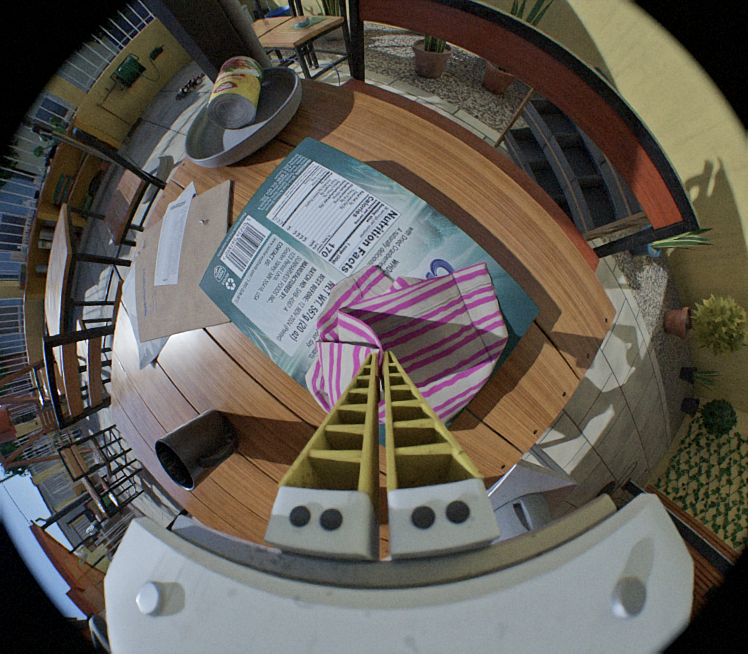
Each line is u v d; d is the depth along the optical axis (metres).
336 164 0.149
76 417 0.230
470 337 0.156
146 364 0.233
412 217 0.154
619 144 0.154
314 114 0.186
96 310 1.021
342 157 0.148
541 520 0.319
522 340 0.218
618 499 1.100
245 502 0.271
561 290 0.207
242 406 0.242
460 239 0.155
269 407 0.240
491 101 0.724
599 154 0.315
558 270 0.204
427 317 0.150
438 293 0.150
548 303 0.210
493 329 0.154
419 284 0.146
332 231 0.158
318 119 0.187
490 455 0.238
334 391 0.128
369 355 0.099
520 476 0.392
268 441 0.247
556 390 0.224
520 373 0.223
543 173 0.707
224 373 0.237
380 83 0.740
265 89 0.164
